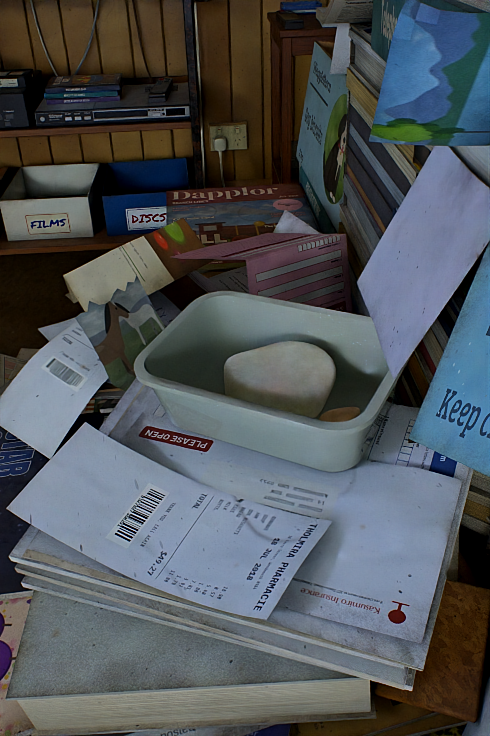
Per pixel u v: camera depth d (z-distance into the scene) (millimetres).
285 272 713
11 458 663
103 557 438
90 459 486
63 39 2136
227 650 417
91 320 642
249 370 507
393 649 376
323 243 745
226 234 991
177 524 454
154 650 422
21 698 411
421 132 377
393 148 629
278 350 515
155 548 442
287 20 1820
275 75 2149
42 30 2117
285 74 1881
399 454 479
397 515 439
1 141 2285
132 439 520
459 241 416
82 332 708
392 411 512
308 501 456
